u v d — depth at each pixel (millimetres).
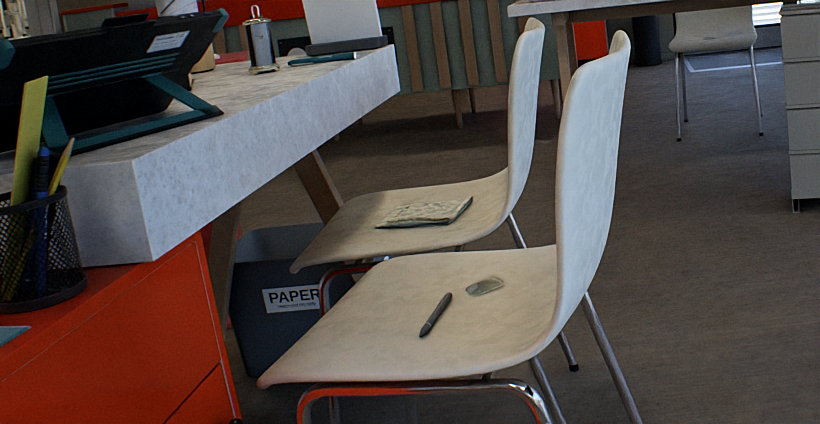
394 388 980
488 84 4768
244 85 1366
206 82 1489
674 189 3224
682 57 4282
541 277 1212
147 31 948
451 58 4741
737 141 3891
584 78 878
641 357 1903
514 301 1145
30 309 703
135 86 1031
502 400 1764
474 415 1712
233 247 1839
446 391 973
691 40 4076
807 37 2682
